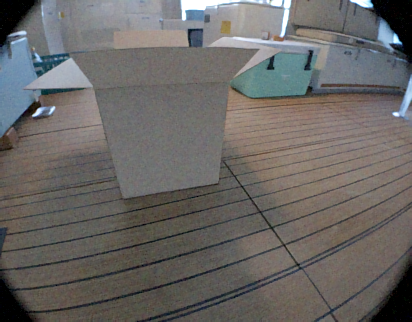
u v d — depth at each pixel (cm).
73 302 35.6
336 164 77.4
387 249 46.2
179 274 42.1
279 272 42.8
